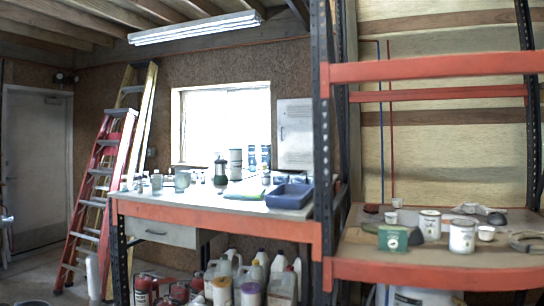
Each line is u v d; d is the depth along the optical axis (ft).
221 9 9.169
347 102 7.286
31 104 11.310
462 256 3.820
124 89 10.479
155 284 7.419
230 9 9.179
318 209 4.159
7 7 7.726
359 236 4.896
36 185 11.352
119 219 5.754
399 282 3.681
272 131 8.949
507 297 6.579
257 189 5.535
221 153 7.459
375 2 8.394
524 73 3.285
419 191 7.730
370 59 8.396
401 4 8.106
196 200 5.230
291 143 8.140
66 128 12.784
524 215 5.234
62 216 12.356
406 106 7.966
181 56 10.427
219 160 6.705
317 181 4.429
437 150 7.604
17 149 10.702
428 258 3.879
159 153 10.624
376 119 8.252
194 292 6.831
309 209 4.563
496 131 7.038
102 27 9.572
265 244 8.875
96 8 7.854
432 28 7.753
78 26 10.084
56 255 10.713
